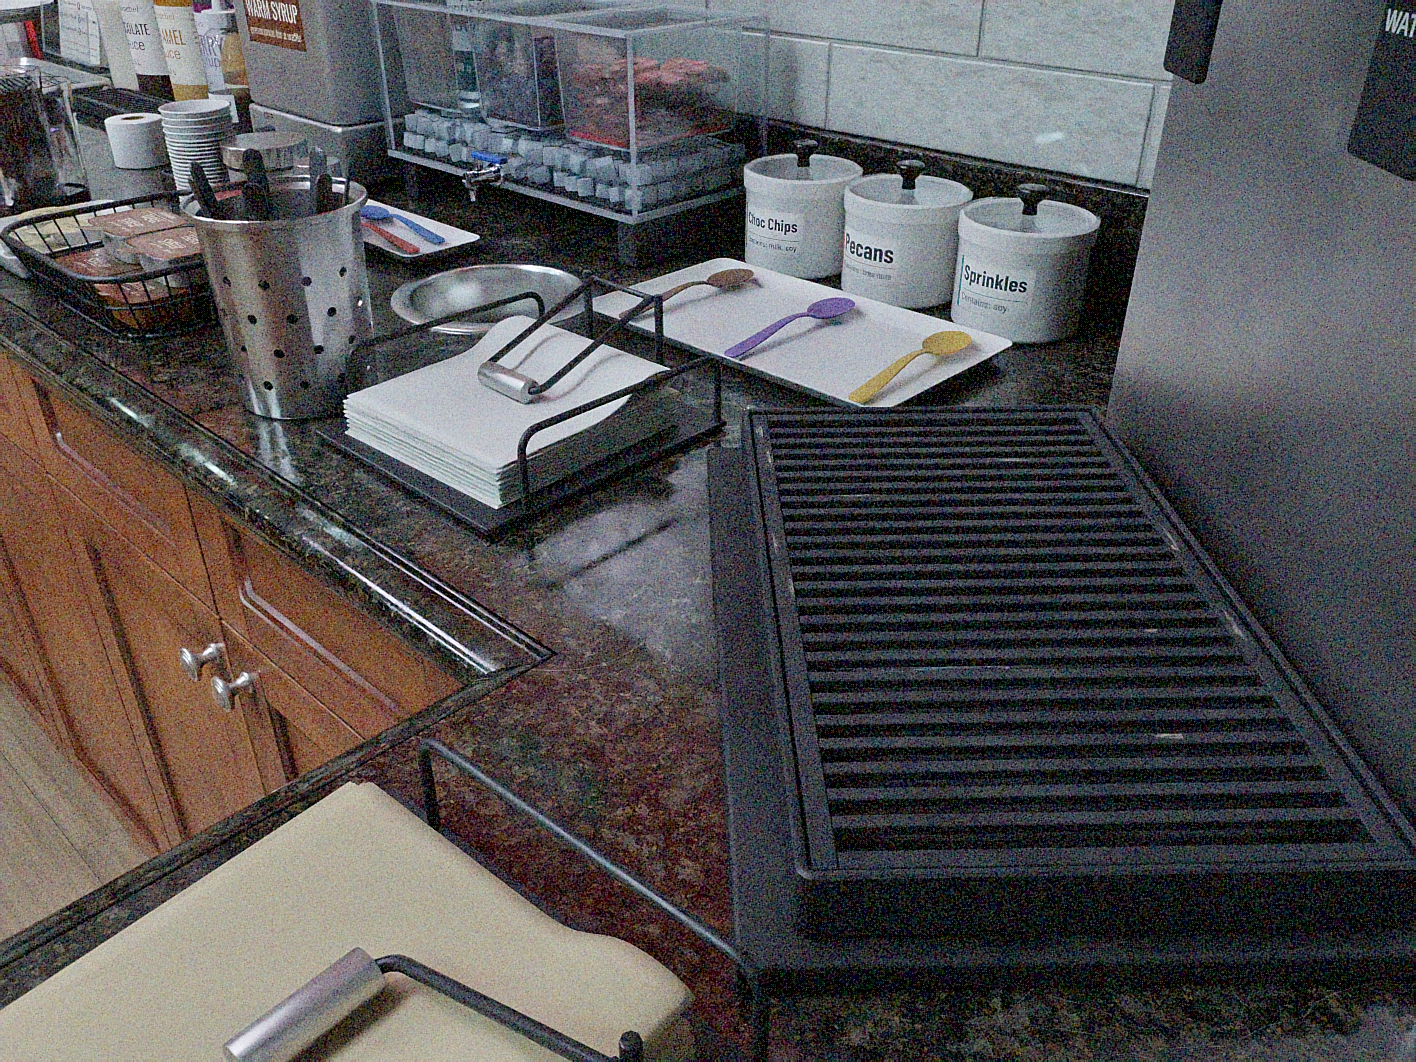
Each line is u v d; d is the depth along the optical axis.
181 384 0.815
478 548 0.624
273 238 0.697
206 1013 0.342
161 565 0.954
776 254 0.999
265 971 0.355
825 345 0.868
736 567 0.582
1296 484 0.477
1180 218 0.585
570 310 0.937
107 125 1.341
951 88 0.966
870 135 1.039
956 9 0.937
